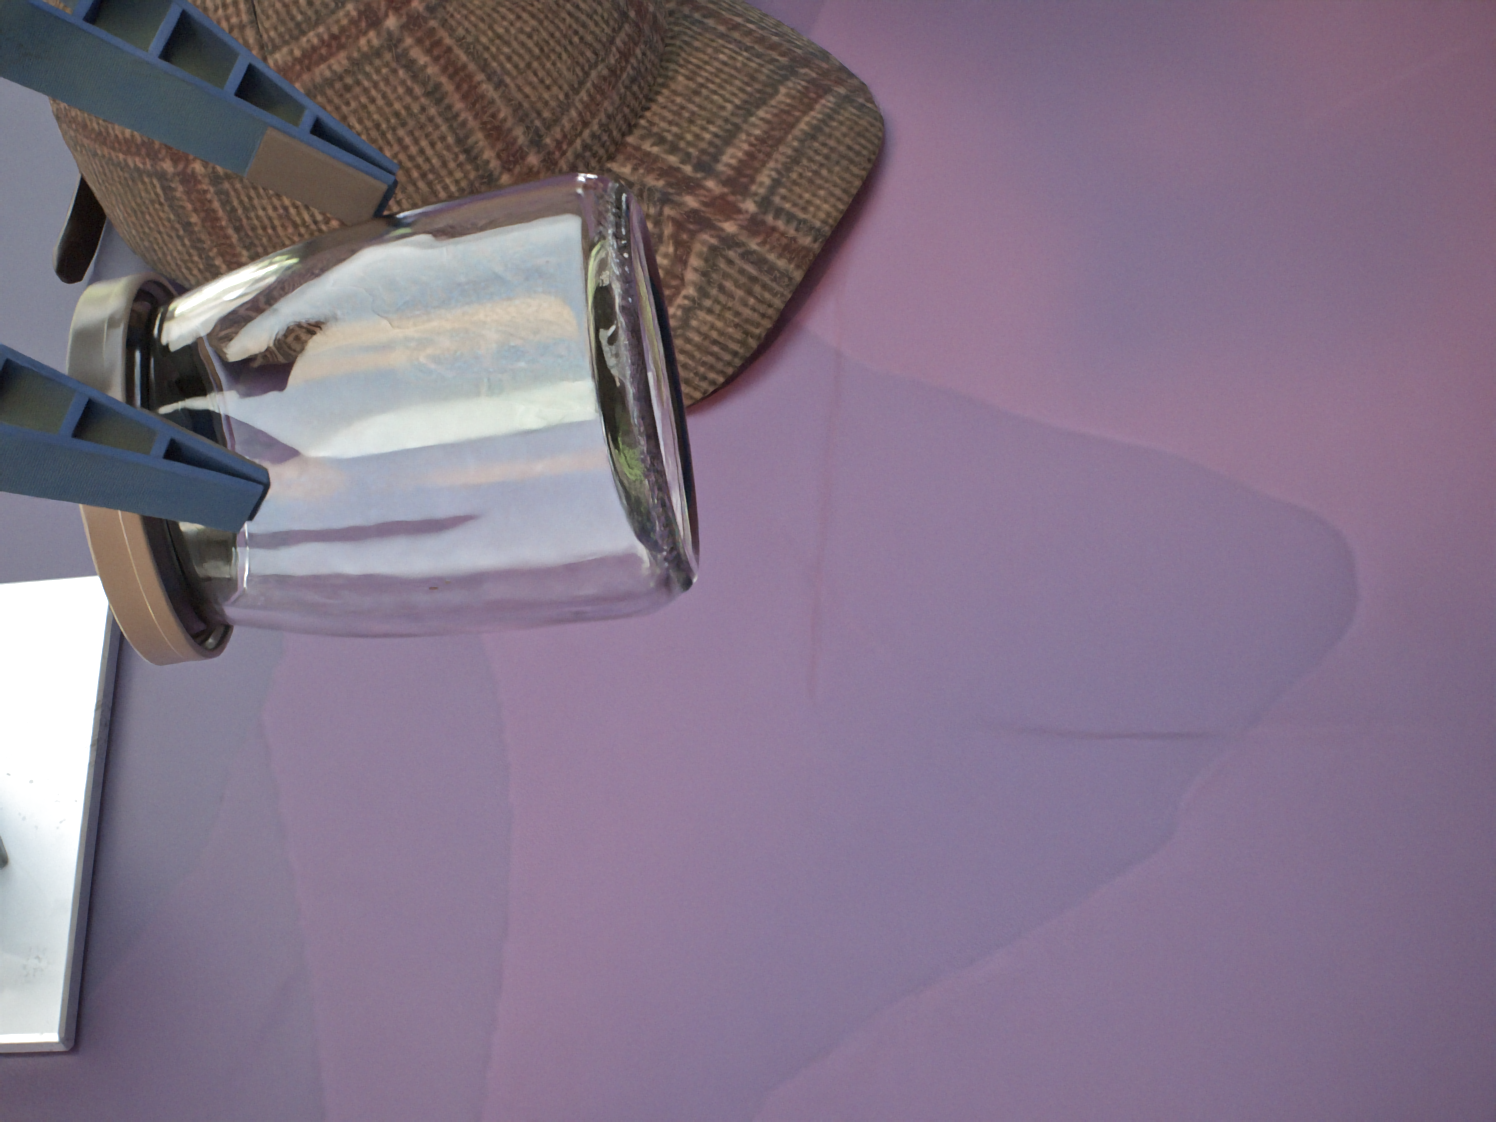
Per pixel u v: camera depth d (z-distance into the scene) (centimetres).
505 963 72.1
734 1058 69.8
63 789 75.7
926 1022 69.5
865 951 70.8
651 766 74.5
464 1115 70.0
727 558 77.6
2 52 42.3
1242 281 79.9
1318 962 68.7
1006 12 86.6
